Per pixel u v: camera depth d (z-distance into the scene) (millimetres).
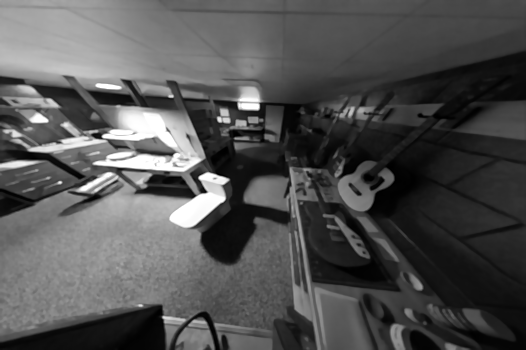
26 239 1217
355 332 390
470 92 420
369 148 943
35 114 1744
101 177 1801
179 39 417
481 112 430
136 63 703
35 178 1619
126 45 483
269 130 4915
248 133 5095
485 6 235
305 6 257
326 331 388
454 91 517
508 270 356
